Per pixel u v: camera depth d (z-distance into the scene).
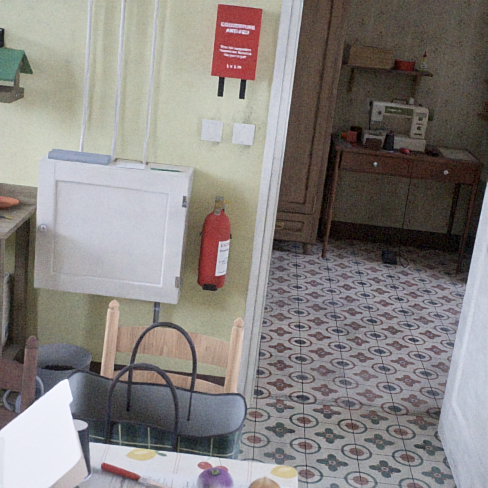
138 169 3.143
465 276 5.596
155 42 3.123
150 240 3.193
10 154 3.300
